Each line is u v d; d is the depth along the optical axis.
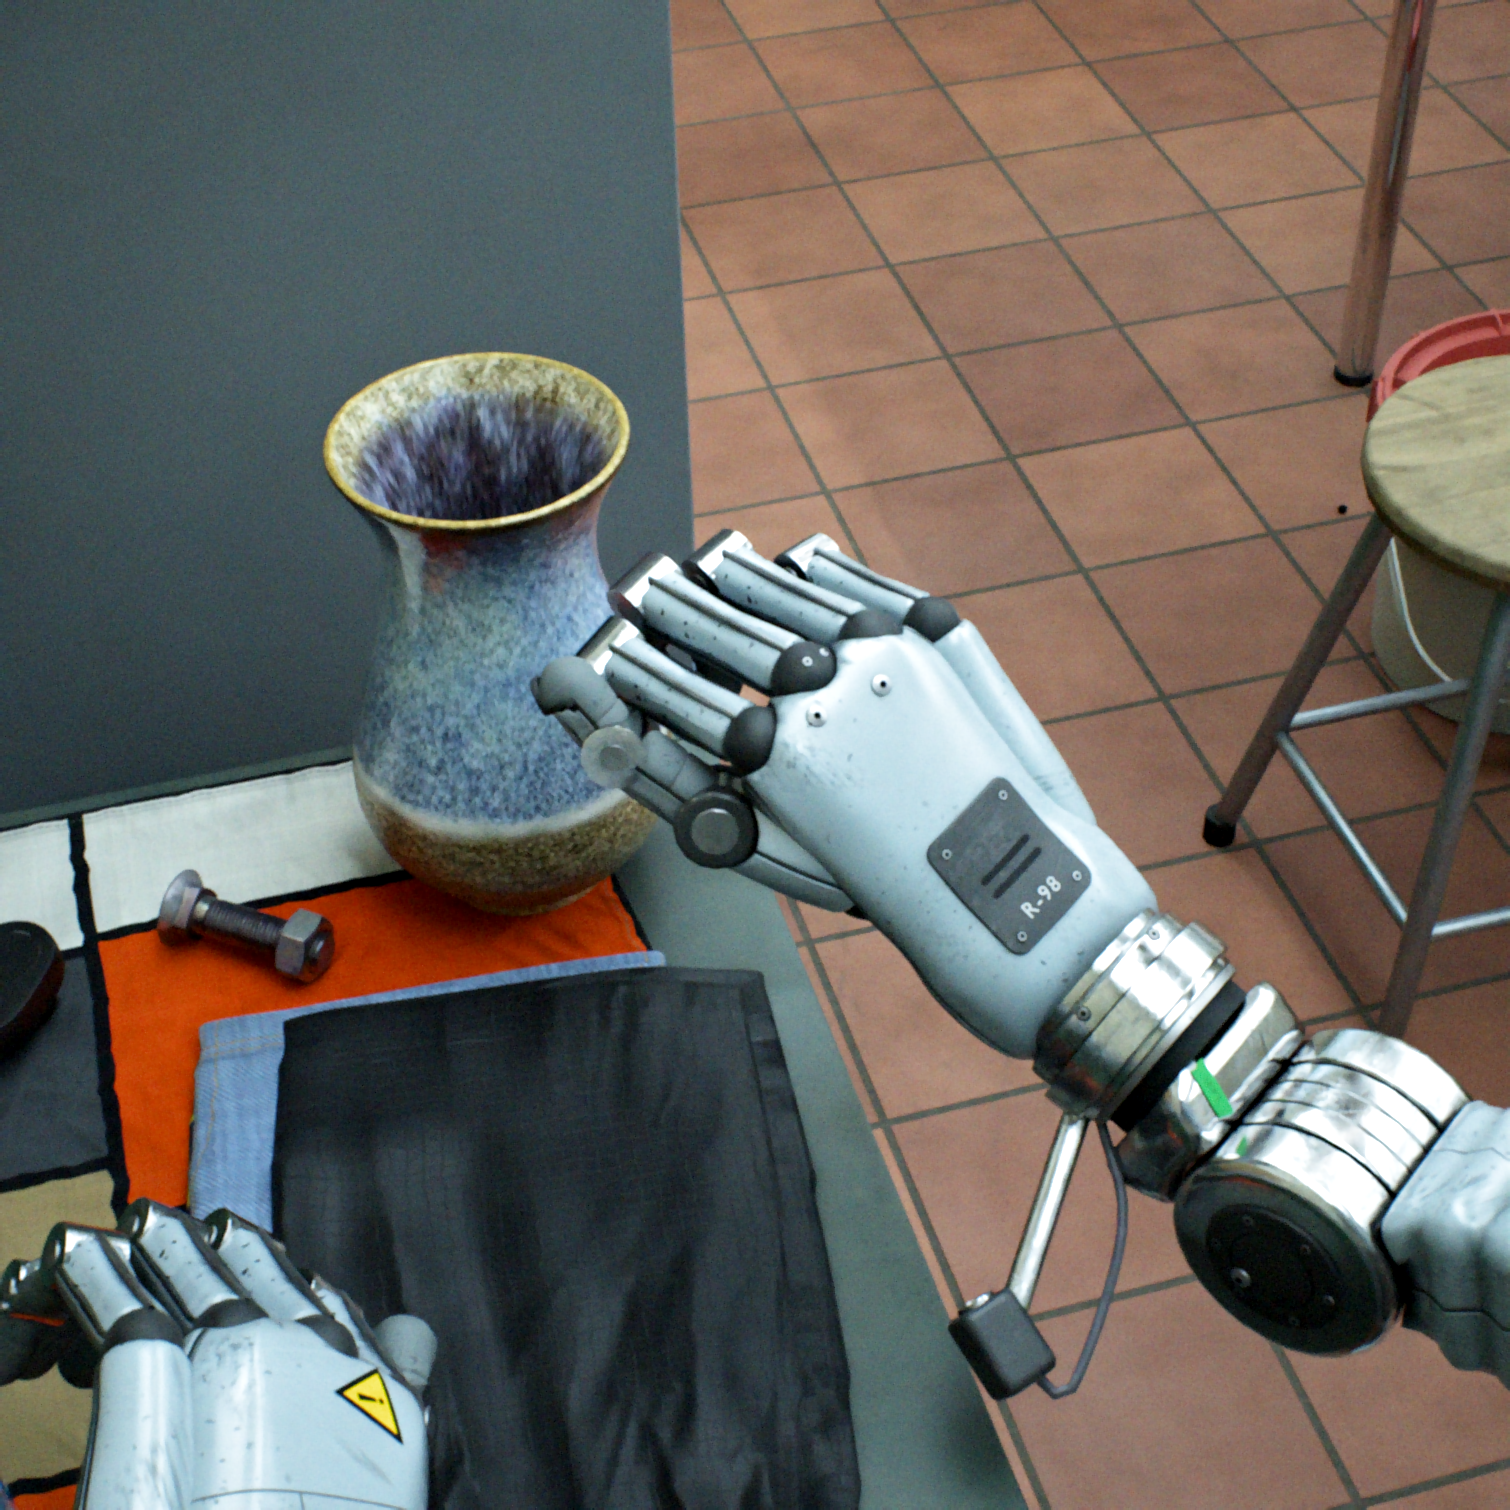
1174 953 0.669
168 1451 0.499
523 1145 0.761
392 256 0.959
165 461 0.989
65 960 0.844
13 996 0.795
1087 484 2.504
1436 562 1.681
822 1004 1.981
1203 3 3.318
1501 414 1.775
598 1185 0.748
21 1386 0.717
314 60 0.899
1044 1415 1.694
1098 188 2.952
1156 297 2.767
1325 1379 1.711
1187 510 2.467
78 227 0.915
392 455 0.784
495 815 0.795
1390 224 2.497
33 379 0.950
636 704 0.690
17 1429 0.706
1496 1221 0.618
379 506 0.731
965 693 0.684
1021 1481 1.656
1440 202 2.911
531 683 0.673
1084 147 3.028
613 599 0.710
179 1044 0.814
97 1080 0.804
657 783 0.674
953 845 0.669
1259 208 2.909
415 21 0.900
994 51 3.225
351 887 0.868
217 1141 0.765
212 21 0.879
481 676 0.774
